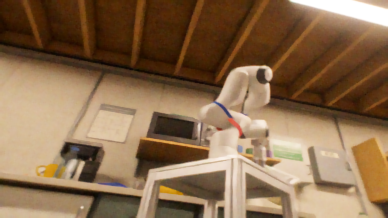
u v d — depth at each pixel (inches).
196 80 104.55
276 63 90.49
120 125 82.54
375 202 85.94
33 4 79.76
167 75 98.87
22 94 81.94
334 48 88.18
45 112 79.71
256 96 53.90
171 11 83.29
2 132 72.61
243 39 82.19
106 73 95.81
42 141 73.58
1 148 69.74
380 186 83.55
